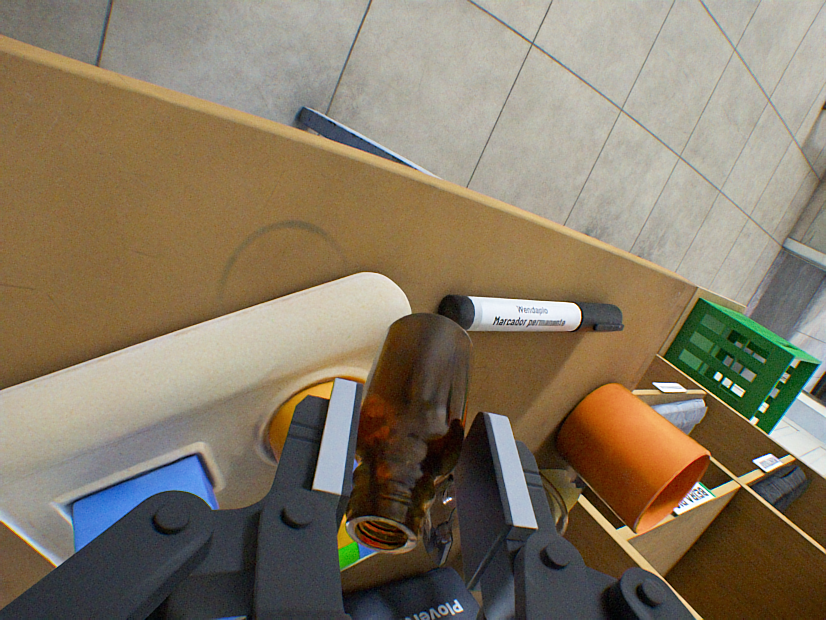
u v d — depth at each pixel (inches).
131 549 2.44
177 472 7.20
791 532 25.02
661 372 47.59
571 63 45.66
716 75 57.89
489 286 10.09
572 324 11.12
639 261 12.67
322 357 7.74
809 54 66.89
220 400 7.13
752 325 50.09
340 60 34.93
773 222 89.75
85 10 25.44
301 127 36.20
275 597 2.50
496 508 3.80
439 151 43.60
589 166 54.44
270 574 2.61
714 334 47.12
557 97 47.03
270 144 6.41
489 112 44.04
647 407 14.20
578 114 49.58
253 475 8.53
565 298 11.67
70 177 5.31
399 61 37.26
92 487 6.69
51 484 6.31
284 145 6.52
